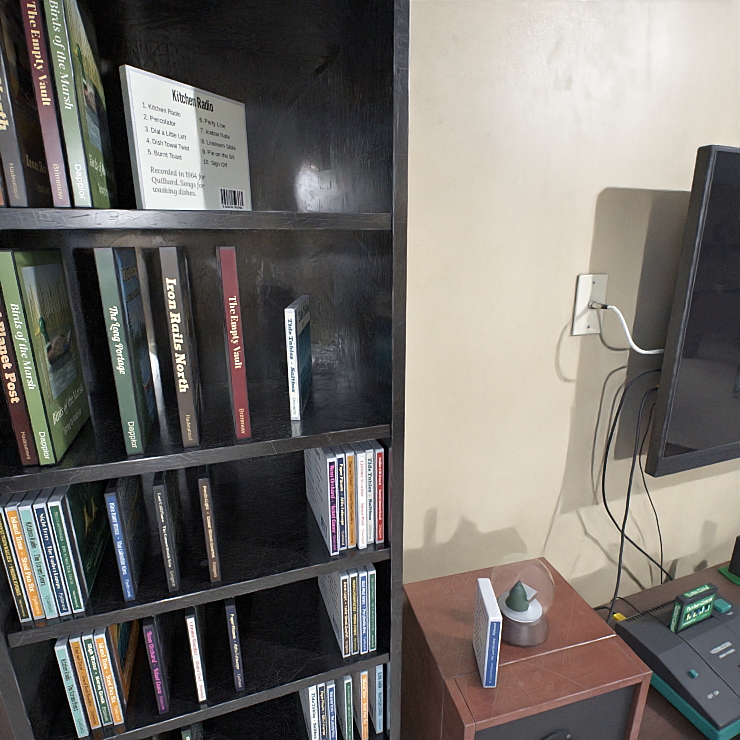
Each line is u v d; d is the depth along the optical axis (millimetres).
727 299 826
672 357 828
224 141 498
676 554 1197
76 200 366
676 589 1065
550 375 895
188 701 528
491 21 683
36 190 379
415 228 725
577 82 756
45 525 420
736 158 748
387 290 476
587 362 919
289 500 653
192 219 389
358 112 507
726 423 918
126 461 421
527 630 632
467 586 750
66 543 430
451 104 694
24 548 421
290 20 487
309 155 624
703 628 867
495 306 812
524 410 895
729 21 828
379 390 530
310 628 631
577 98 763
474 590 741
